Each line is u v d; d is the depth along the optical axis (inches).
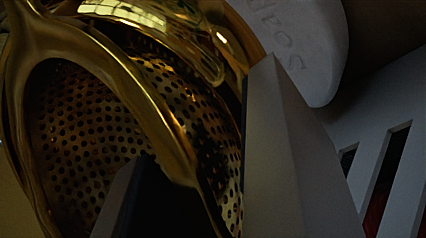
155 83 4.03
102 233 3.86
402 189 9.52
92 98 5.37
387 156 13.98
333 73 11.97
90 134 5.57
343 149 12.08
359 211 10.18
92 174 6.43
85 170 5.64
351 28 12.55
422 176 9.29
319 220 2.67
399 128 10.87
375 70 13.22
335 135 12.68
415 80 11.25
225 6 4.77
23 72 4.70
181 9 4.46
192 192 3.62
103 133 5.60
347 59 13.31
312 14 11.21
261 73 4.01
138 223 3.91
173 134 3.55
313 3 11.14
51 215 5.48
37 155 5.34
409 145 10.11
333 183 3.52
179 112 3.98
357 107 12.61
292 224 2.47
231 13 4.76
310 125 3.92
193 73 5.42
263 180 2.91
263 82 3.86
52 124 5.33
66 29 3.99
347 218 3.32
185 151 3.55
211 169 3.97
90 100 5.97
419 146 9.84
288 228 2.47
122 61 3.69
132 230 3.81
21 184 5.61
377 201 13.19
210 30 4.47
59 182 5.53
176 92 4.09
